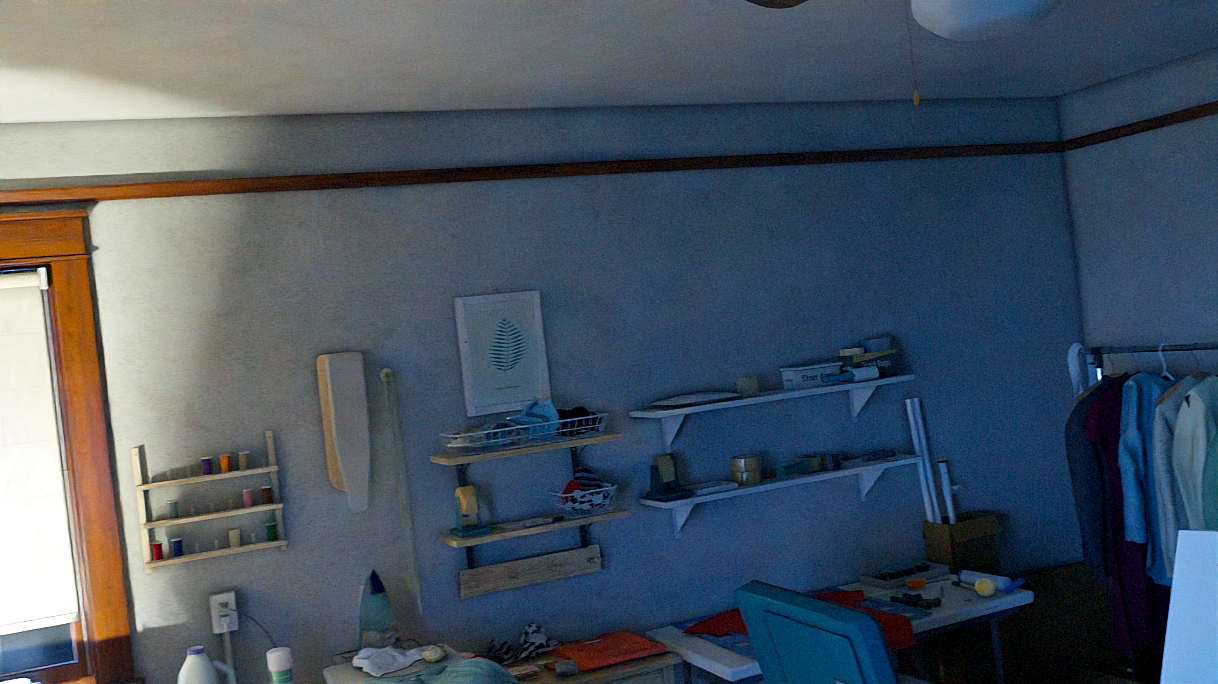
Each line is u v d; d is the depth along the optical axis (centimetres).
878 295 454.7
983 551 443.8
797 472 426.9
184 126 351.7
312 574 361.8
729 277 427.5
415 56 311.8
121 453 340.7
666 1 286.7
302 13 262.6
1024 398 483.2
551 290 398.5
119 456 340.4
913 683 351.7
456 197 386.0
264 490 351.9
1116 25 369.7
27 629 328.8
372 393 371.9
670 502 389.4
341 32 281.3
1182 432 387.7
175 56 285.0
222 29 267.5
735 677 346.9
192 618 346.8
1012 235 484.2
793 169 441.0
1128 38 391.8
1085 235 491.7
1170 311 456.3
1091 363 444.6
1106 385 435.3
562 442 371.2
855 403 445.6
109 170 342.5
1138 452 404.0
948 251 469.9
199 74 304.3
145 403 344.0
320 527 363.4
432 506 378.4
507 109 394.7
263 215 360.2
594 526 401.4
